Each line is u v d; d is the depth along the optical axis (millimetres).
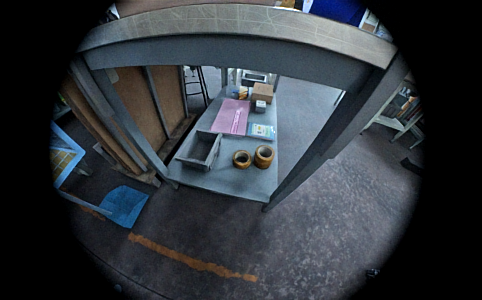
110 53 170
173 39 147
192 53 160
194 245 570
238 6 96
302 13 90
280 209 724
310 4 98
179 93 884
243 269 511
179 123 1024
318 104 1721
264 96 1130
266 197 579
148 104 613
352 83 141
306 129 1277
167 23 115
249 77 1864
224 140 817
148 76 523
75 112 312
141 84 522
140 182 773
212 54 157
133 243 530
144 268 463
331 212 708
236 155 696
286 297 426
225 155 735
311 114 1499
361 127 157
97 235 511
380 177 895
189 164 630
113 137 453
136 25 117
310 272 495
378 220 649
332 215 695
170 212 669
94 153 891
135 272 442
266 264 528
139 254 501
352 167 963
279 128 1253
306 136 1199
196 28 117
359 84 138
